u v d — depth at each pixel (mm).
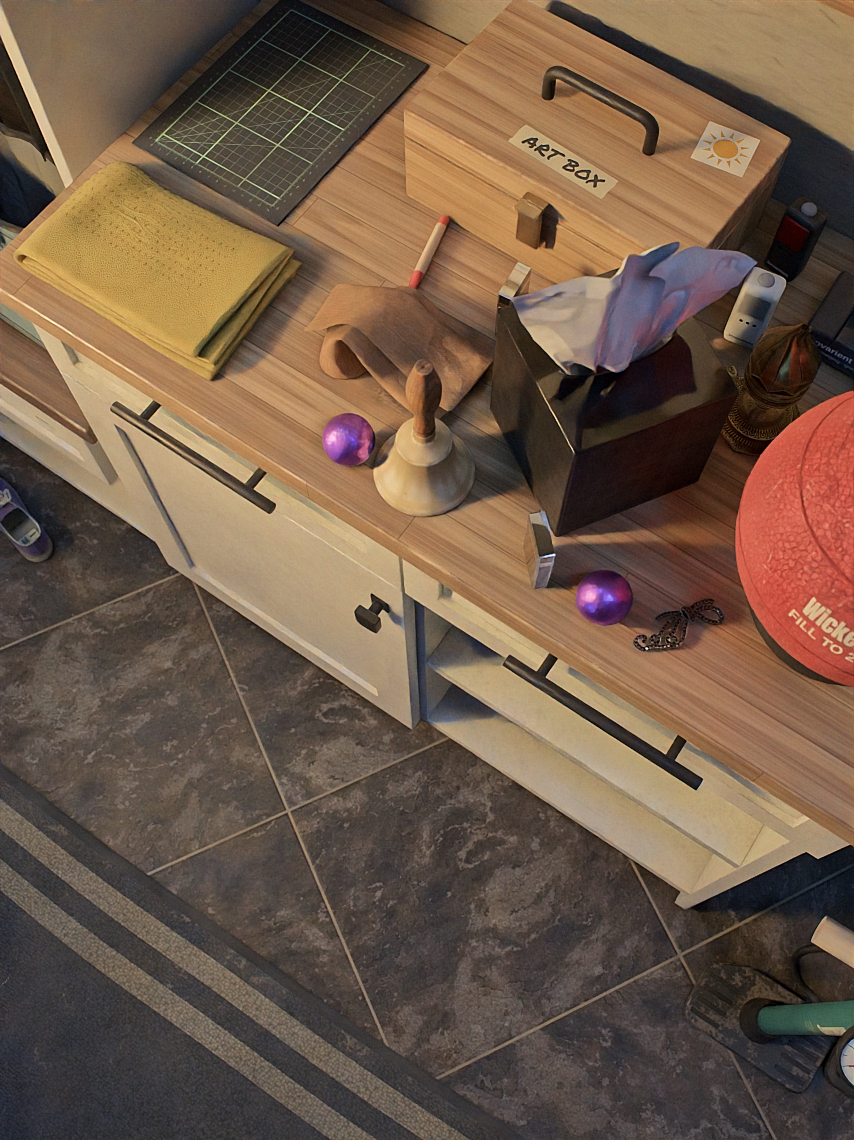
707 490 909
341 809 1604
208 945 1529
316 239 1007
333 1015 1493
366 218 1016
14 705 1664
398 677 1359
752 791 956
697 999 1489
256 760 1632
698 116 925
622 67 947
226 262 969
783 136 917
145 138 1051
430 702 1498
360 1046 1479
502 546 890
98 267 969
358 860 1577
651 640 855
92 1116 1443
